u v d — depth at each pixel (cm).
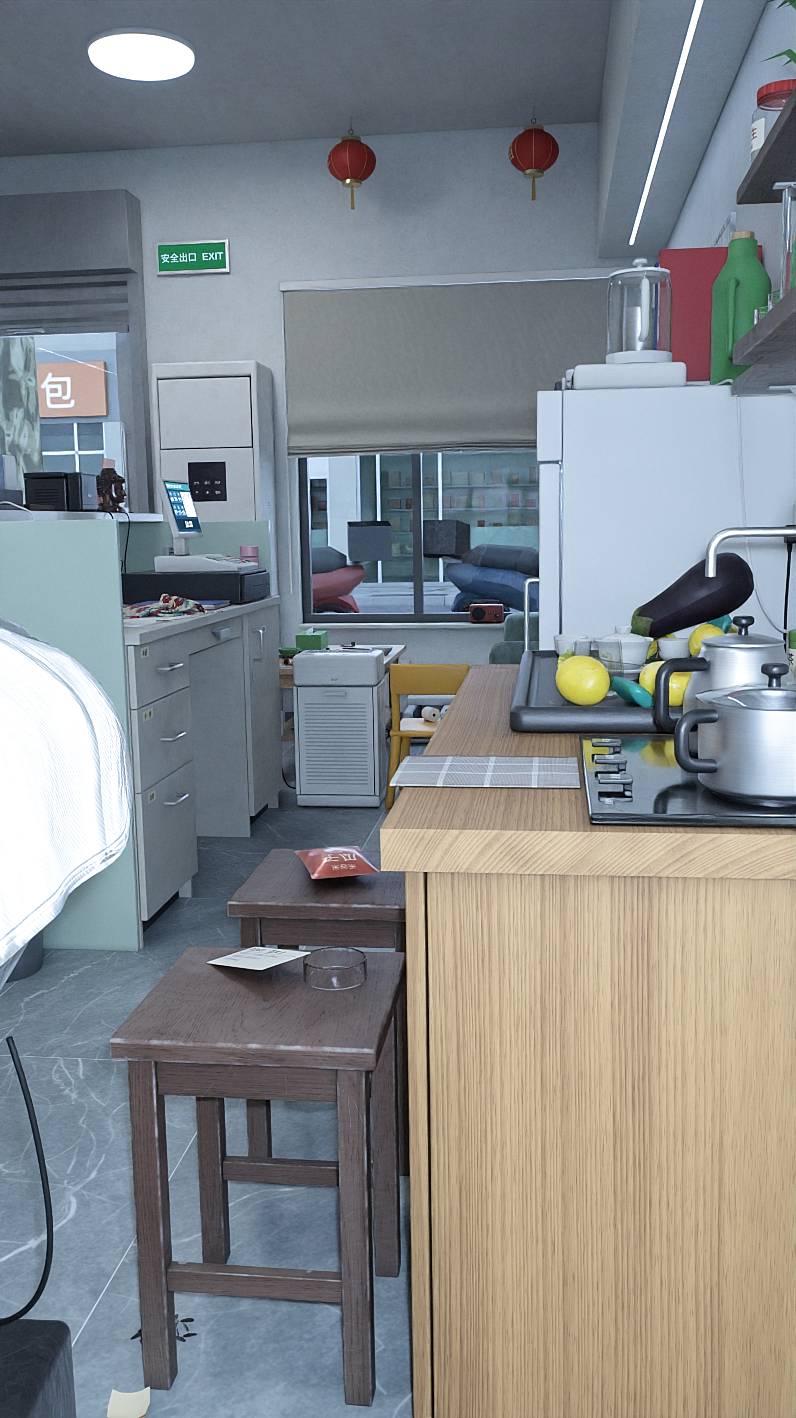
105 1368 143.5
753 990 109.7
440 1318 118.8
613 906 110.2
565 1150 114.4
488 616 577.3
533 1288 117.0
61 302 575.9
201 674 382.9
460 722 168.0
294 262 566.1
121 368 590.7
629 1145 113.5
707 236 386.7
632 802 113.2
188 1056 131.1
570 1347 117.5
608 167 437.4
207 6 413.6
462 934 112.4
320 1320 151.5
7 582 275.2
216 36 439.0
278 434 579.4
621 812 109.4
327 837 387.1
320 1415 135.3
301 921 181.3
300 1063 129.5
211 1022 136.0
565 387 248.9
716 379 259.0
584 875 110.1
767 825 107.3
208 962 154.4
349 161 519.3
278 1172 160.4
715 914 109.1
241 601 372.1
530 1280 116.9
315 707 421.6
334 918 178.3
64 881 70.2
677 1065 111.7
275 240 565.7
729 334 250.7
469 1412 120.0
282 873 194.1
